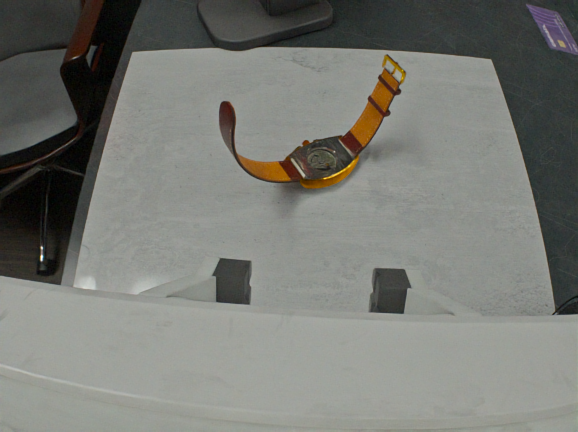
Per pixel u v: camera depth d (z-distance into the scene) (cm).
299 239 36.6
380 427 7.5
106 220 37.5
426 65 45.5
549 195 38.6
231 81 44.4
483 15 50.5
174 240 36.6
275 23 46.6
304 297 34.4
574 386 7.8
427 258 35.7
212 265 15.1
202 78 44.7
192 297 13.6
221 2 48.5
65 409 7.4
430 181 39.0
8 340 8.6
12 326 9.1
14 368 7.8
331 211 37.7
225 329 9.9
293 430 7.5
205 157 40.3
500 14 50.9
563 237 36.6
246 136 41.3
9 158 107.6
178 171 39.6
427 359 9.0
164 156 40.4
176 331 9.7
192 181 39.2
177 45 47.6
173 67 45.6
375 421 7.5
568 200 38.4
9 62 123.1
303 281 35.0
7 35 122.6
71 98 103.5
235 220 37.4
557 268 35.3
